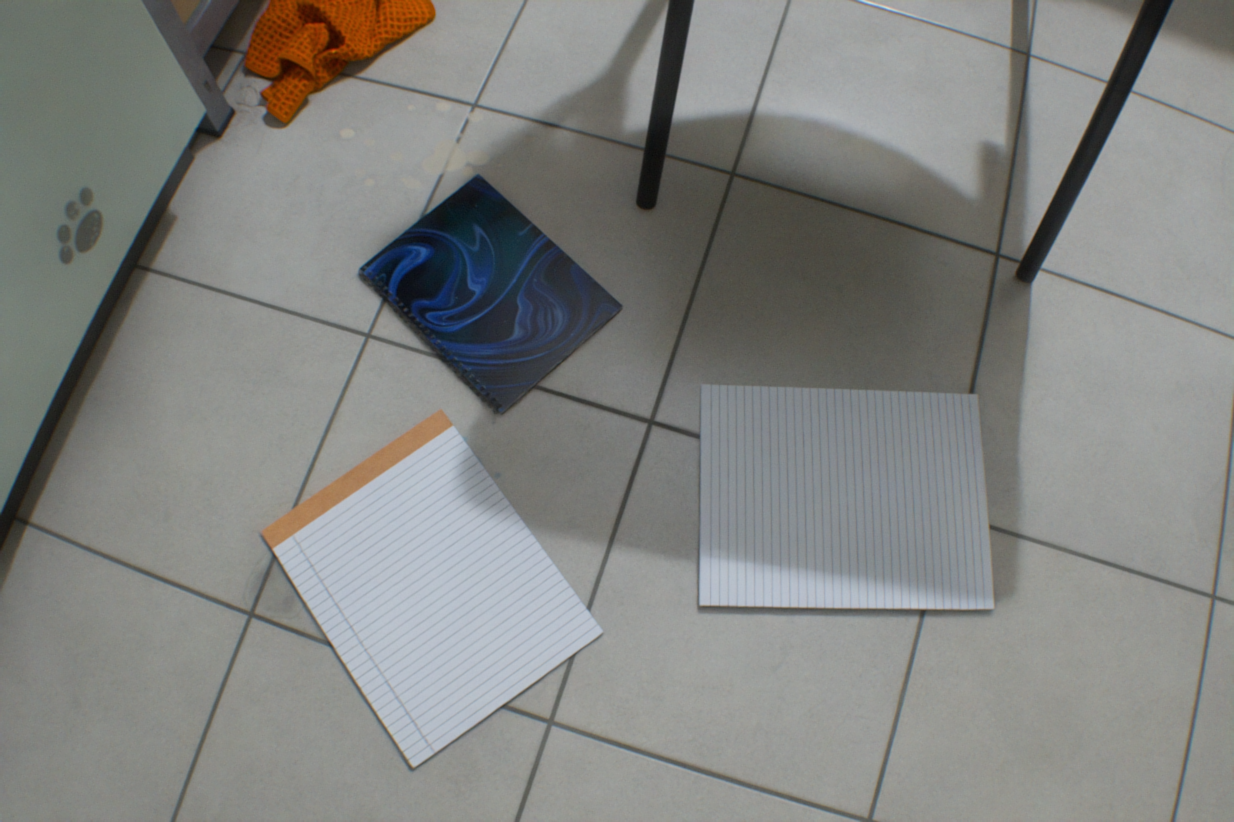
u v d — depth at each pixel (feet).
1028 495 2.927
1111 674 2.748
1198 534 2.884
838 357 3.070
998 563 2.860
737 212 3.236
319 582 2.818
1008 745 2.688
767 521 2.872
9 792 2.619
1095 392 3.037
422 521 2.878
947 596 2.800
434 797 2.647
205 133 3.337
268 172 3.291
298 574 2.825
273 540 2.857
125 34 2.426
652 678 2.756
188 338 3.090
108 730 2.689
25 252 2.335
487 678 2.734
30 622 2.788
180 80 2.758
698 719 2.719
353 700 2.731
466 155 3.307
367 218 3.228
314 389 3.033
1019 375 3.054
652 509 2.913
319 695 2.735
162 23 2.775
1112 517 2.904
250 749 2.682
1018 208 3.254
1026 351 3.081
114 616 2.799
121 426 2.993
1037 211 3.251
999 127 3.363
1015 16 3.540
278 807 2.631
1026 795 2.641
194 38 2.982
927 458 2.934
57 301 2.533
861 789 2.654
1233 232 3.242
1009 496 2.926
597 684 2.751
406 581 2.821
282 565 2.855
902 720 2.715
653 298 3.133
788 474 2.918
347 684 2.746
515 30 3.485
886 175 3.289
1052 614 2.809
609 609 2.819
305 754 2.680
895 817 2.628
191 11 2.971
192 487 2.930
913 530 2.863
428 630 2.776
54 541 2.871
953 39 3.492
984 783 2.654
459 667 2.744
